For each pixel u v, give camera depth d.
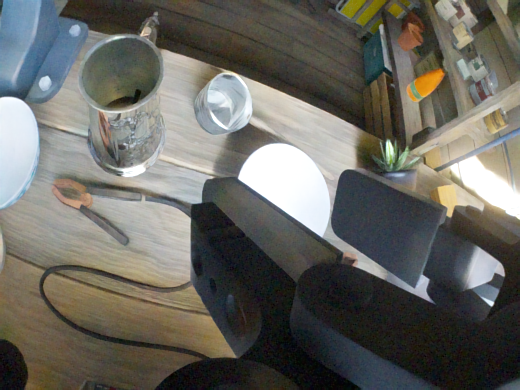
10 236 0.242
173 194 0.333
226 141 0.375
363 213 0.084
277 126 0.411
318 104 1.646
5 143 0.248
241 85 0.349
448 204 0.505
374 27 2.003
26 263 0.245
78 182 0.292
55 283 0.255
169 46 1.374
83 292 0.266
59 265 0.259
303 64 1.689
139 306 0.287
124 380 0.258
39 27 0.239
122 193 0.297
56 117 0.295
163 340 0.287
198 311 0.336
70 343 0.245
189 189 0.342
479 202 0.621
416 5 1.655
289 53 1.670
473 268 0.059
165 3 1.434
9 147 0.251
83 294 0.266
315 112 0.446
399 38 1.593
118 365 0.260
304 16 1.836
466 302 0.057
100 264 0.282
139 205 0.315
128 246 0.299
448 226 0.064
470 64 1.117
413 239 0.069
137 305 0.287
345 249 0.405
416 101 1.480
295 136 0.419
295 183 0.368
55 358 0.232
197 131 0.363
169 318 0.297
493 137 1.088
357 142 0.466
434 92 1.671
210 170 0.357
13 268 0.236
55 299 0.251
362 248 0.085
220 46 1.491
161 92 0.357
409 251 0.070
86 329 0.254
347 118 1.713
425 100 1.553
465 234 0.056
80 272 0.270
